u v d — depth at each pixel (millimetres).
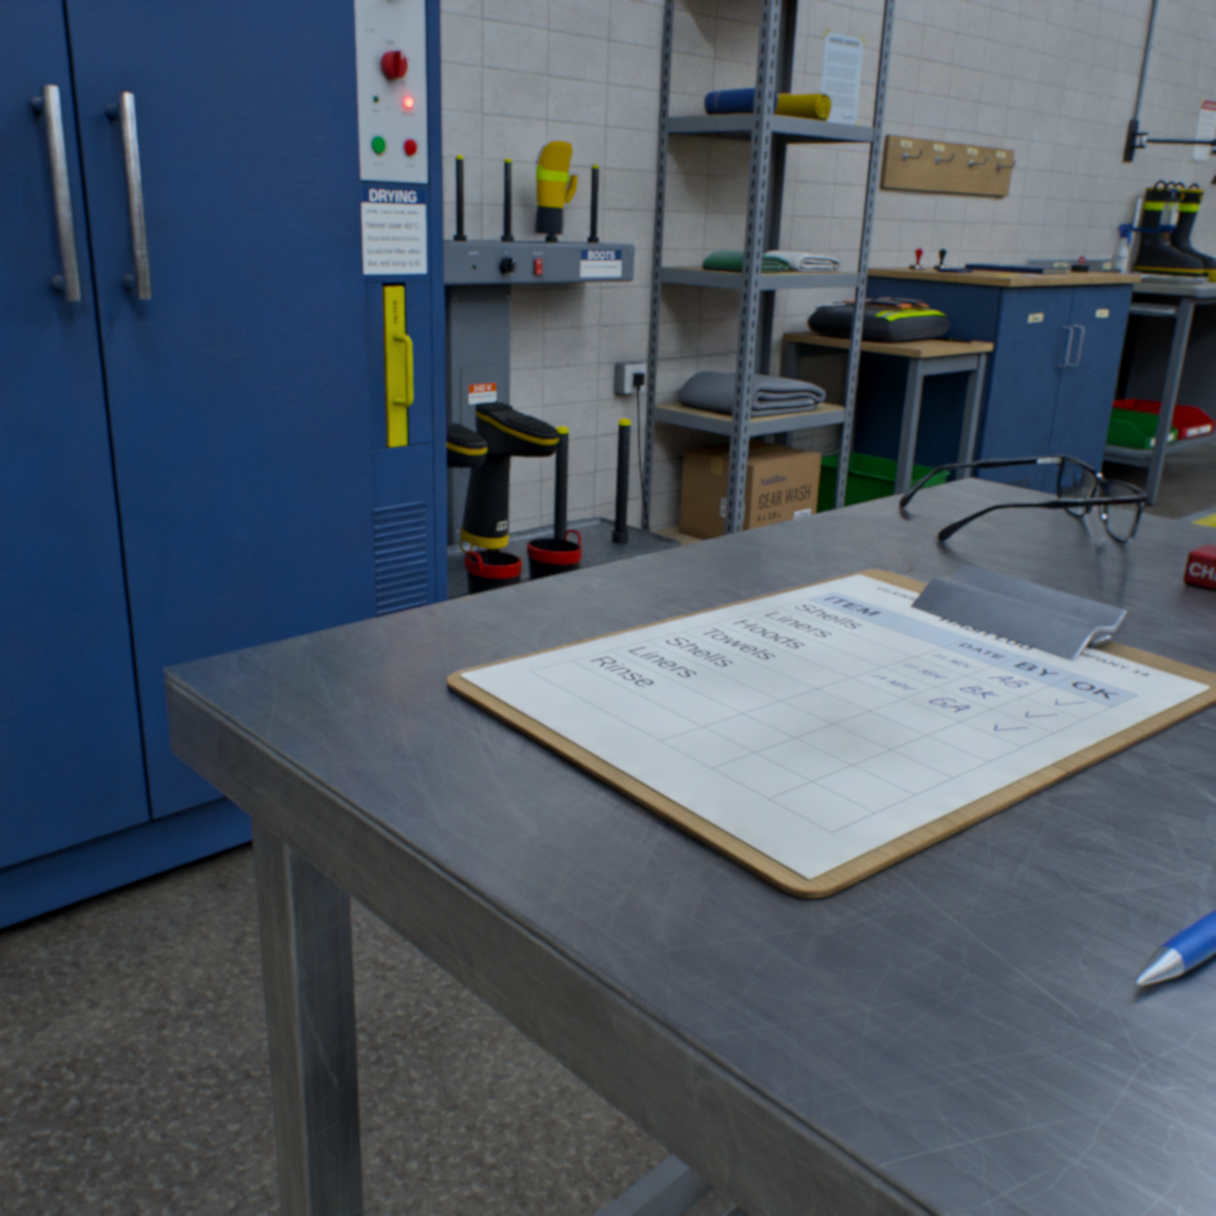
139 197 1562
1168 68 5534
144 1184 1379
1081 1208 264
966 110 4498
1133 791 460
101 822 1824
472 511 2996
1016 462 911
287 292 1806
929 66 4267
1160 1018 328
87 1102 1499
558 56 3143
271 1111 1496
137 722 1822
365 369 1936
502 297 3099
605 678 539
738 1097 305
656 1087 330
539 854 399
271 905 588
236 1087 1534
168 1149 1430
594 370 3530
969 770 462
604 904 372
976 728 501
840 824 417
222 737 509
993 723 506
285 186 1760
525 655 566
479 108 3018
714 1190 1401
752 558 753
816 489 3840
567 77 3182
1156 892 391
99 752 1792
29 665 1684
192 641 1850
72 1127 1458
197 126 1648
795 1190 296
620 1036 338
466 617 626
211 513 1815
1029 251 5099
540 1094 1542
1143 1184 271
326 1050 615
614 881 385
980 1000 333
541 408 3426
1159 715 524
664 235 3581
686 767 456
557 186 3081
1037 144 4913
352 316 1894
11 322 1550
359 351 1919
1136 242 5779
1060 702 531
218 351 1755
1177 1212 264
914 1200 268
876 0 3972
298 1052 603
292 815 472
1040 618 608
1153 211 5574
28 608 1662
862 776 454
